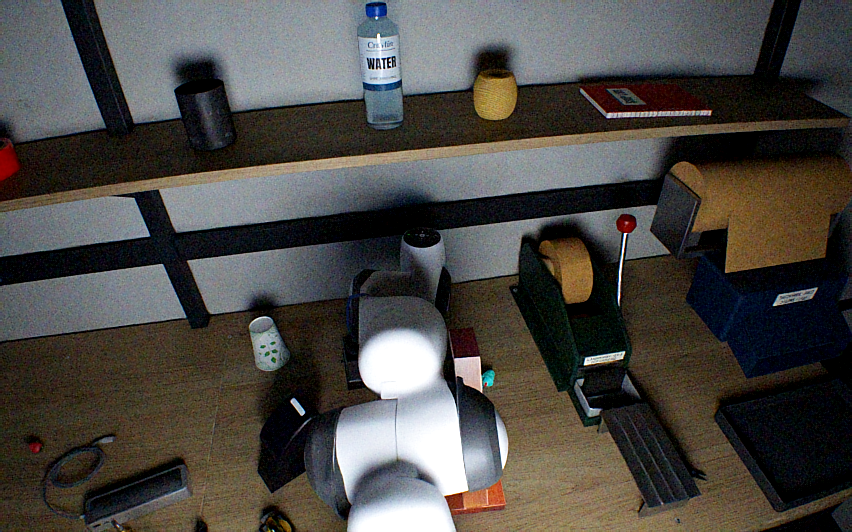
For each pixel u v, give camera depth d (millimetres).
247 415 1017
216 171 760
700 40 1035
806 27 1048
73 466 917
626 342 1004
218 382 1088
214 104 781
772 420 955
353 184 1115
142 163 794
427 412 506
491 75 871
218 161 786
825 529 1549
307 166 781
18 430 980
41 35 809
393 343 541
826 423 939
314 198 1119
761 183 906
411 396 529
